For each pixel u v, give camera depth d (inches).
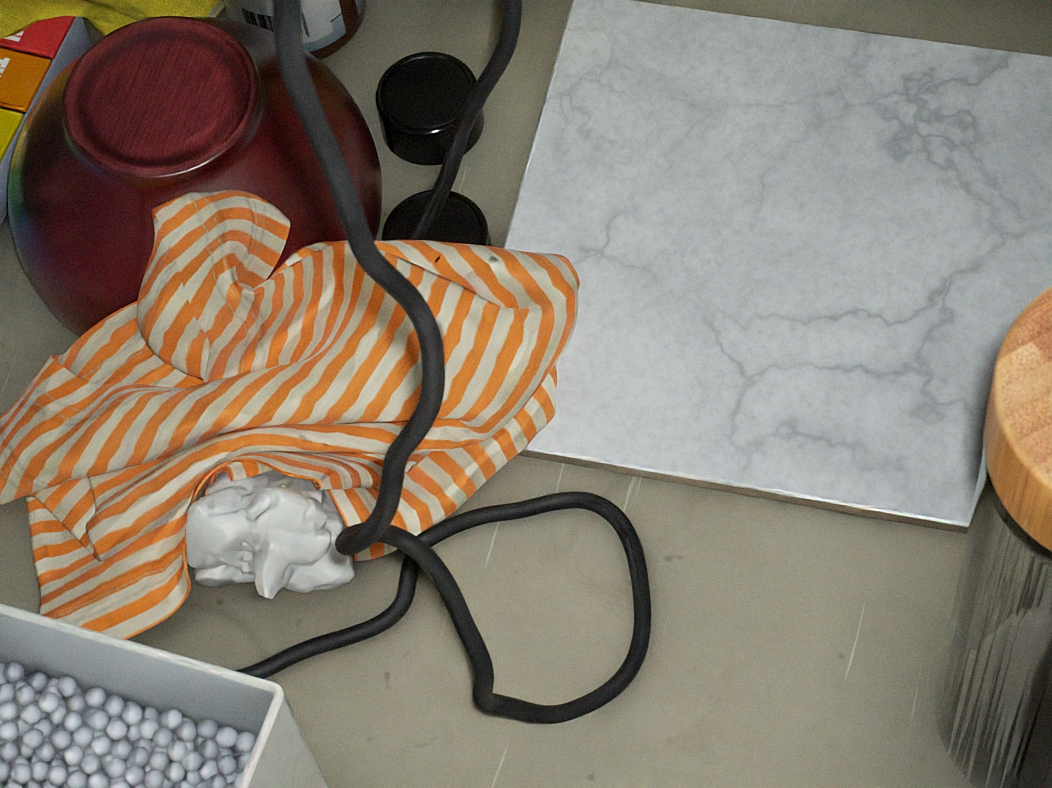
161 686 25.71
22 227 32.75
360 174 32.98
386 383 30.72
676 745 30.08
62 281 32.38
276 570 30.02
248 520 30.12
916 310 32.60
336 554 30.76
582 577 31.32
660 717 30.28
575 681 30.61
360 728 30.53
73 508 32.00
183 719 26.37
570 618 31.05
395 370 30.75
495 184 34.50
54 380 32.43
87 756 26.07
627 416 32.14
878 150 33.93
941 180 33.60
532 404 31.86
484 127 35.01
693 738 30.11
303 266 31.24
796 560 31.20
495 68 29.52
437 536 31.55
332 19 35.08
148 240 31.60
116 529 30.77
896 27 35.30
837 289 32.86
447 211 33.40
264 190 31.77
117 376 32.58
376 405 30.75
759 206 33.63
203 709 25.97
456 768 30.16
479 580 31.42
